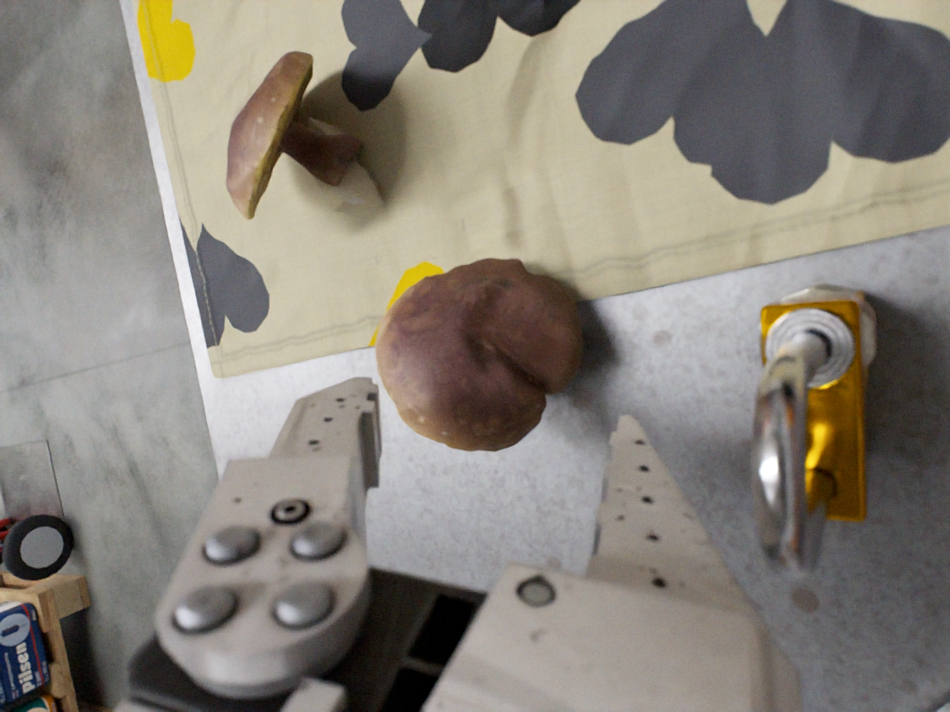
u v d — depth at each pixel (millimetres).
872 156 151
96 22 1749
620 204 183
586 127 185
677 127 173
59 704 2098
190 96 269
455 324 175
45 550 2074
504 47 195
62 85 1866
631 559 90
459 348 172
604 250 187
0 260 2175
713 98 167
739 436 176
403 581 83
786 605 175
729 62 164
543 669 66
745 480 176
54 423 2129
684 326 179
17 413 2249
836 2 152
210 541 77
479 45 199
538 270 198
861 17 149
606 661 67
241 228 263
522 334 176
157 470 1867
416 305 182
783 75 159
